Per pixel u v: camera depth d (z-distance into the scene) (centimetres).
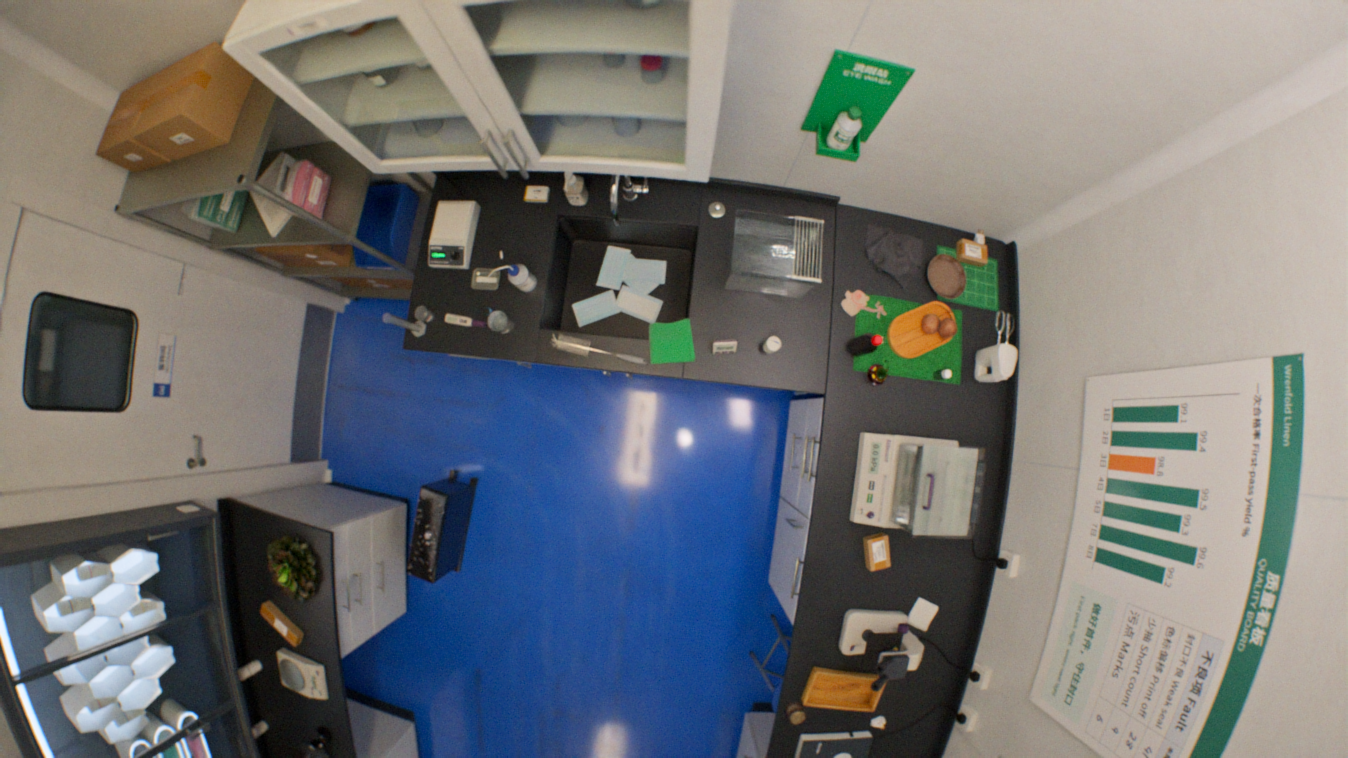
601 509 249.9
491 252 170.3
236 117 86.5
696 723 243.6
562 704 244.1
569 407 252.5
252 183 88.6
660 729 243.4
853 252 170.3
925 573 164.5
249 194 138.5
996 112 96.8
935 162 128.9
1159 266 91.4
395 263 168.8
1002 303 169.6
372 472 250.5
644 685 244.9
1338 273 31.2
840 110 113.0
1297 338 45.2
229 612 157.8
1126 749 69.4
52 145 50.9
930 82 93.8
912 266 168.1
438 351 168.5
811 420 198.5
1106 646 92.3
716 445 251.6
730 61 101.6
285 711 159.9
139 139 69.3
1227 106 51.9
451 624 246.3
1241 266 61.5
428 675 244.4
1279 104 37.0
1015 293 164.5
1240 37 33.2
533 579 247.9
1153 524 86.9
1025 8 61.0
